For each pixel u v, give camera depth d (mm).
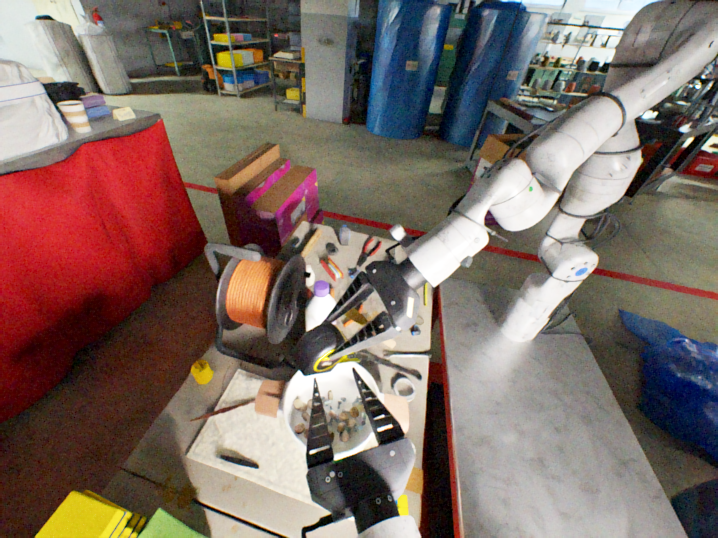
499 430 656
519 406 700
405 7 3513
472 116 4181
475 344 827
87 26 4681
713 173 4159
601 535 530
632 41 414
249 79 5967
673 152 3618
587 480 594
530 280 753
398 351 829
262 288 675
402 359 810
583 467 611
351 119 5107
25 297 1158
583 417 691
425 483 1009
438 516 867
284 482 579
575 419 686
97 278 1409
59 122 1184
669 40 385
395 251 1165
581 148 387
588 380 765
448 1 7618
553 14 7236
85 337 1480
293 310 779
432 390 1160
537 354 816
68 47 4707
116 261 1476
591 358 818
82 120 1285
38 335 1222
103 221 1364
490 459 611
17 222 1089
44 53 4645
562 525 537
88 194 1261
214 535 518
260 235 1650
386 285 458
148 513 534
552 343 848
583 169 543
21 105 1064
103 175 1351
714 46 373
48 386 1317
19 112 1058
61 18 5536
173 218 1833
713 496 815
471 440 636
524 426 666
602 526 540
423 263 422
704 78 2706
